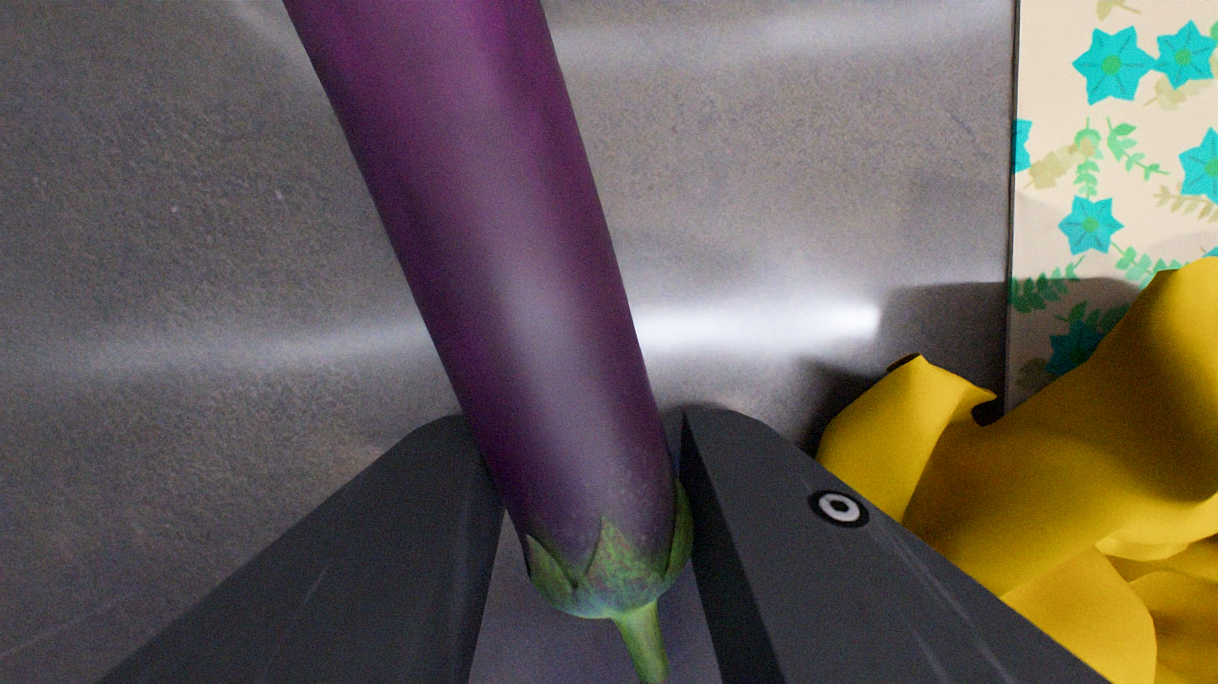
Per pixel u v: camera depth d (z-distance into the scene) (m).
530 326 0.073
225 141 0.113
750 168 0.110
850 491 0.075
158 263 0.116
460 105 0.072
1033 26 0.105
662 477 0.081
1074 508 0.068
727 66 0.109
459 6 0.071
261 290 0.115
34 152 0.115
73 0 0.112
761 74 0.109
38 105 0.114
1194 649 0.095
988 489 0.079
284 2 0.081
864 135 0.109
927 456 0.086
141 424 0.118
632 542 0.076
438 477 0.079
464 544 0.072
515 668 0.120
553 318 0.073
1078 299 0.108
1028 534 0.070
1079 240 0.108
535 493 0.076
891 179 0.109
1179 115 0.105
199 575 0.121
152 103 0.113
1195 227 0.107
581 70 0.110
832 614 0.055
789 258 0.111
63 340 0.118
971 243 0.110
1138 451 0.075
